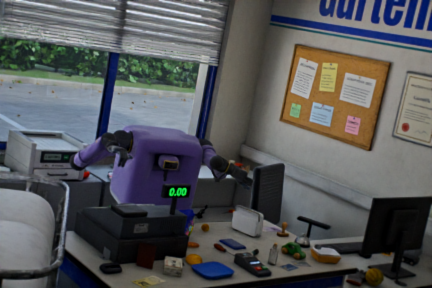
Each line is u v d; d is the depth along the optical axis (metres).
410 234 3.903
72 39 4.591
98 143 3.312
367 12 4.812
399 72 4.586
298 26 5.328
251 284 2.889
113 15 4.736
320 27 5.148
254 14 5.472
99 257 2.827
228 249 3.220
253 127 5.694
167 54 5.106
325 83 5.072
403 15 4.580
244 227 3.492
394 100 4.609
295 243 3.302
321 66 5.110
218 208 5.650
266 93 5.584
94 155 3.364
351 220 4.859
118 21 4.776
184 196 2.957
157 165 3.832
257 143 5.649
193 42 5.206
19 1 4.321
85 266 2.720
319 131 5.096
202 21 5.203
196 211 5.445
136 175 3.675
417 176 4.452
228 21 5.373
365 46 4.814
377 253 3.803
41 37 4.465
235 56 5.461
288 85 5.371
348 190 4.826
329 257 3.281
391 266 3.951
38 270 1.928
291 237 3.597
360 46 4.848
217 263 2.969
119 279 2.643
